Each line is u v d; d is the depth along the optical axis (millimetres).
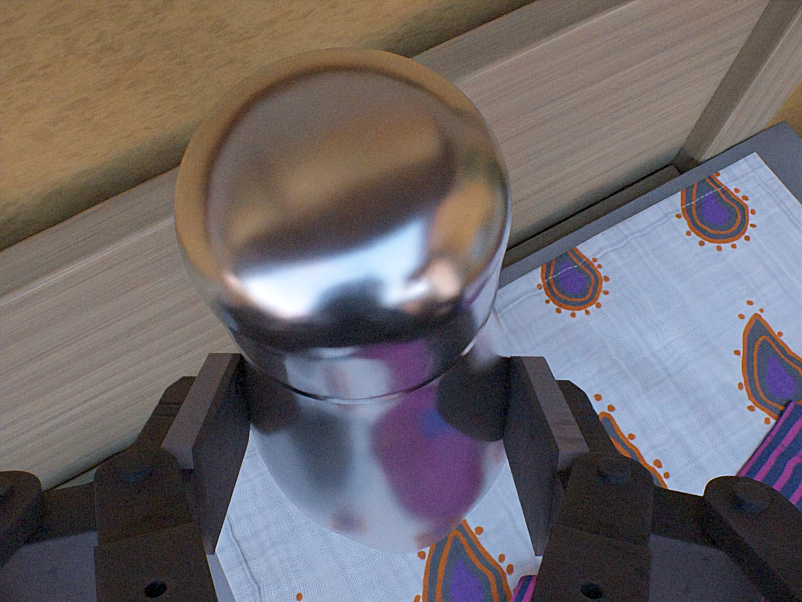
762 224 347
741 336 326
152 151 222
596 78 259
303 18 207
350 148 70
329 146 70
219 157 72
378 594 291
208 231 71
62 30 170
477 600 289
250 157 71
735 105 324
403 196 69
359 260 67
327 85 74
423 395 105
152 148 221
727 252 342
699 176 360
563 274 341
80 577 97
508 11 253
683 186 358
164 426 120
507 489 305
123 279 215
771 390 316
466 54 220
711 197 354
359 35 225
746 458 306
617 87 274
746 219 349
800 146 365
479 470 146
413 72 76
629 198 382
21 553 92
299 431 117
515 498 303
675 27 255
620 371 322
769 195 353
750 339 326
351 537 173
